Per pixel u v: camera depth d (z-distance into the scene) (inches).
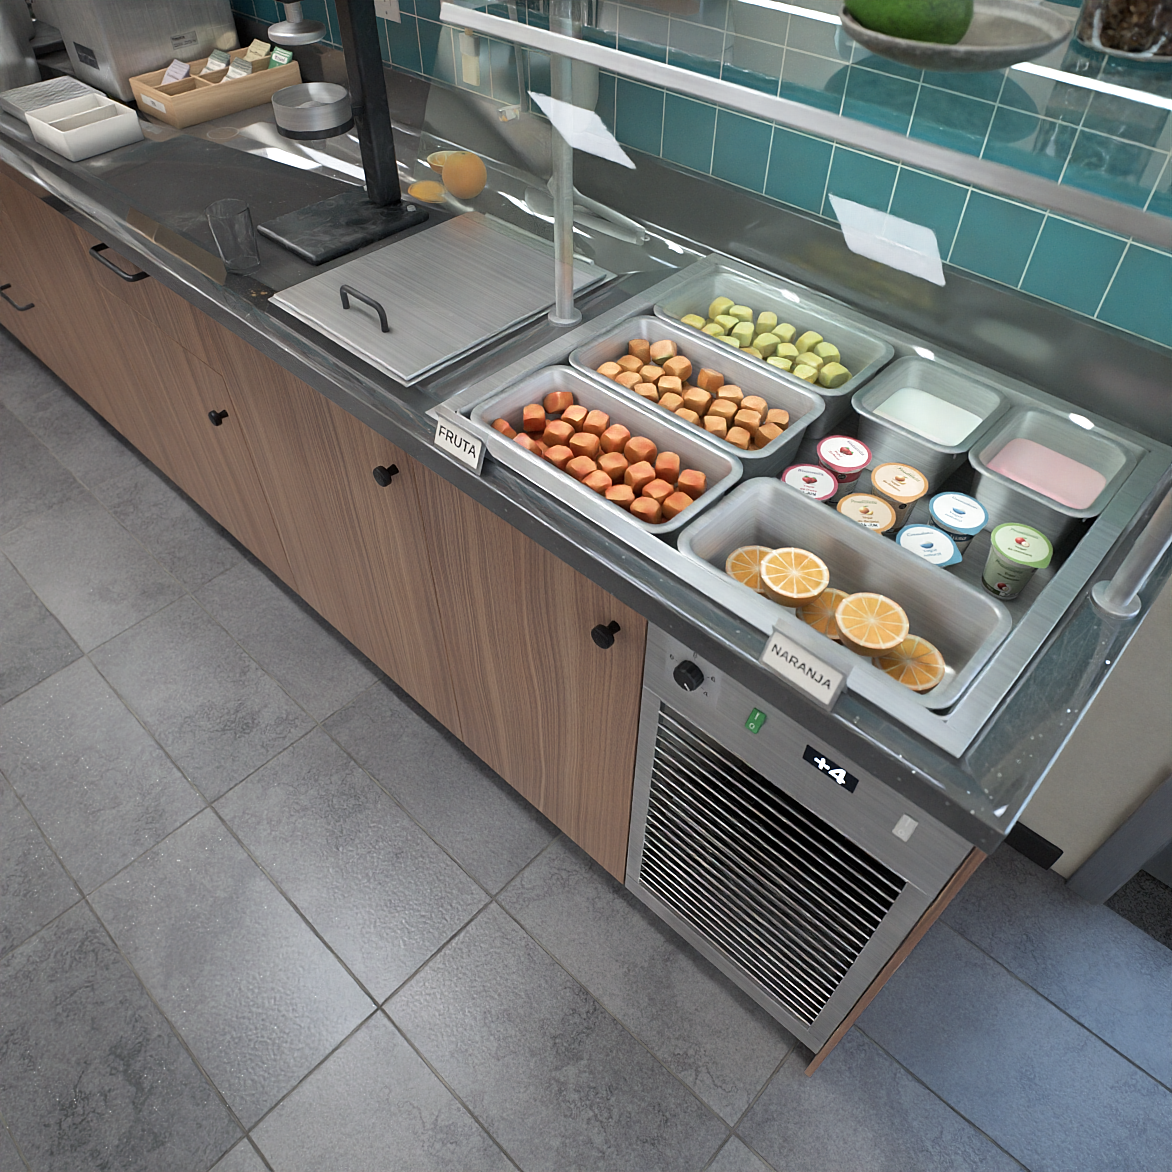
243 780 68.90
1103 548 36.03
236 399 60.41
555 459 41.11
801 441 47.38
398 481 48.74
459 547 47.83
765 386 45.21
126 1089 53.61
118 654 77.34
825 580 36.15
